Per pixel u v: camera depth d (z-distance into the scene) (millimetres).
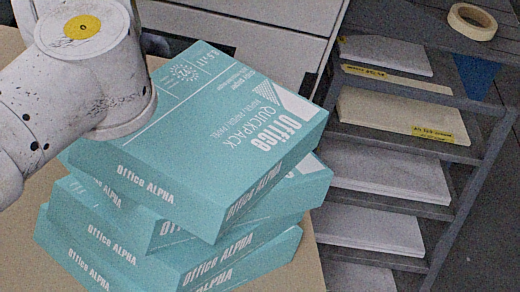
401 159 2815
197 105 1639
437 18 2566
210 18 2273
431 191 2765
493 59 2538
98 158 1531
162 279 1585
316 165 1746
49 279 1642
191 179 1518
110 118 1048
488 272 3357
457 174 3663
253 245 1727
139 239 1564
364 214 2881
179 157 1542
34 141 977
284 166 1663
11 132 963
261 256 1763
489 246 3450
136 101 1054
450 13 2564
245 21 2296
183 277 1576
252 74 1745
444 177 2829
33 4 1053
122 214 1575
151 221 1538
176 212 1530
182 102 1631
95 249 1618
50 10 1029
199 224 1528
